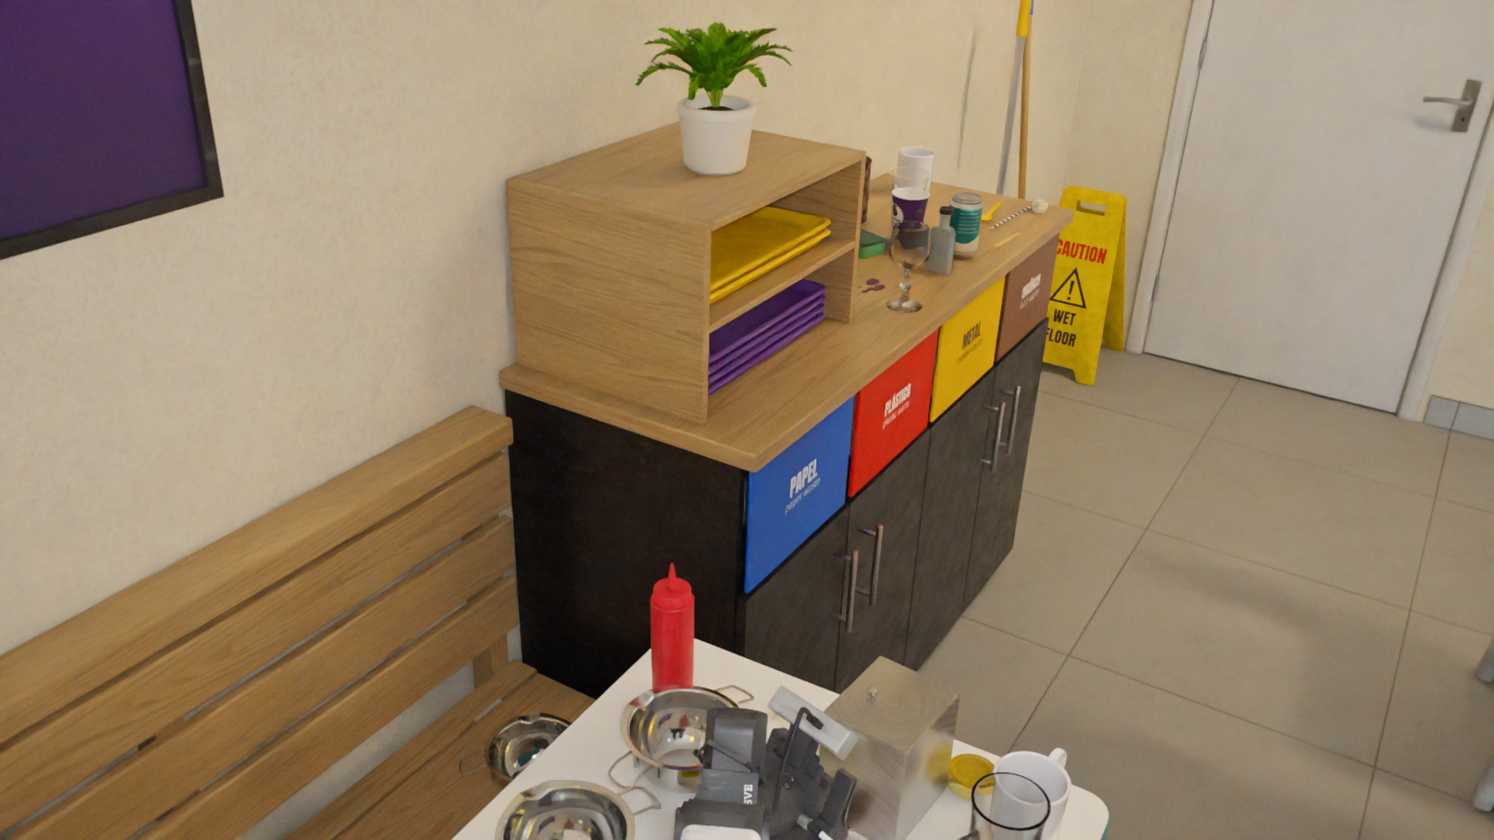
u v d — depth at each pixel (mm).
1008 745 2585
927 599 2648
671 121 2158
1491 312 3777
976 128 3450
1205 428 3912
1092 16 4062
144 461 1428
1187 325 4292
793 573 1970
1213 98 3964
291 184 1500
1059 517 3402
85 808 1388
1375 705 2741
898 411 2193
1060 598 3061
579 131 1947
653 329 1759
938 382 2337
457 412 1878
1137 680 2791
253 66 1410
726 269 1869
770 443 1740
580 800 1340
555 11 1823
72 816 1376
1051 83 3914
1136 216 4238
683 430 1764
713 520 1813
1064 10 3829
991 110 3514
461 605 2017
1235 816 2428
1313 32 3742
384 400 1737
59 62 1216
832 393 1888
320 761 1703
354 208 1595
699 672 1614
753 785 1091
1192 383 4208
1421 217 3780
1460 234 3729
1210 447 3799
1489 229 3694
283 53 1439
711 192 1777
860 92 2764
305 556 1556
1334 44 3725
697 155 1835
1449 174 3696
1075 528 3354
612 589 1991
